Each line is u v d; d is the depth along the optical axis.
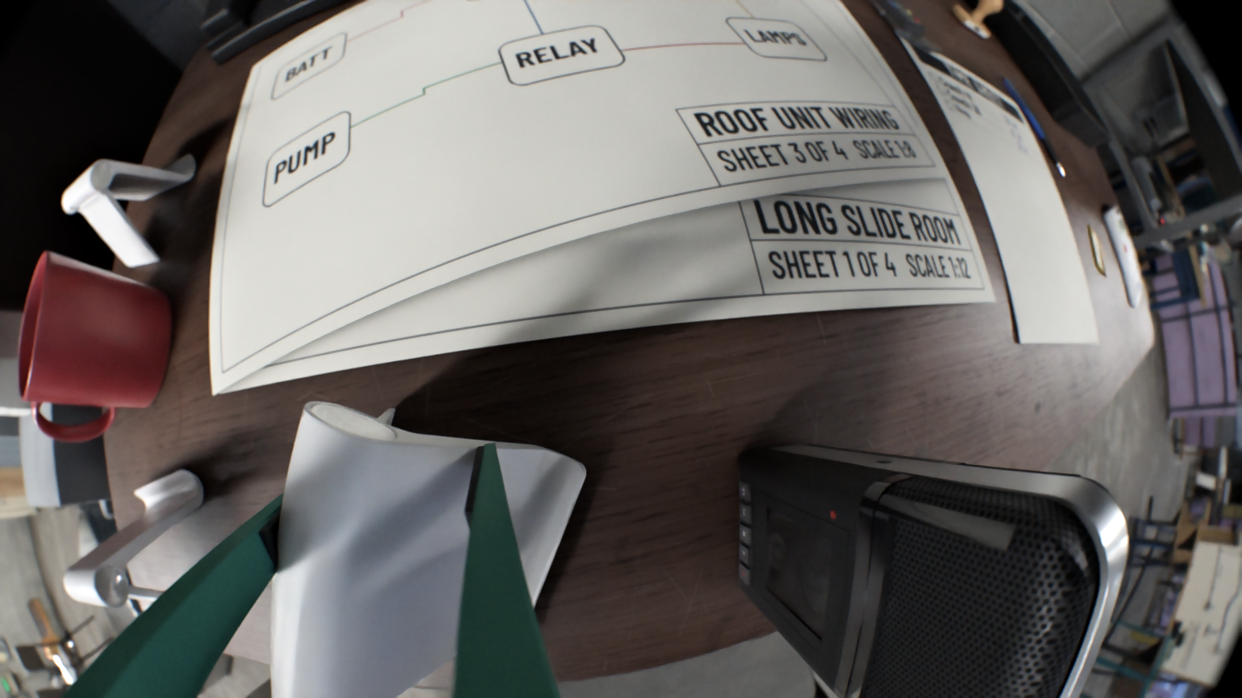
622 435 0.138
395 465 0.062
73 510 0.720
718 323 0.142
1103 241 0.171
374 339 0.134
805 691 0.393
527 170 0.139
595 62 0.148
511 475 0.110
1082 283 0.157
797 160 0.143
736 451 0.138
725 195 0.140
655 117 0.144
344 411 0.066
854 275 0.142
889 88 0.156
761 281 0.140
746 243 0.142
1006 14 0.151
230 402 0.133
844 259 0.142
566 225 0.136
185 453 0.129
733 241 0.141
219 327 0.130
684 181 0.140
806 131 0.146
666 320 0.137
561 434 0.137
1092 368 0.152
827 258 0.142
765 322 0.143
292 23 0.154
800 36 0.158
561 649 0.130
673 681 0.383
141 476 0.126
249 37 0.144
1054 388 0.147
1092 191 0.179
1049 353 0.149
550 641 0.130
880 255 0.144
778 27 0.158
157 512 0.111
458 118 0.143
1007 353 0.147
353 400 0.136
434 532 0.080
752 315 0.138
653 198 0.139
